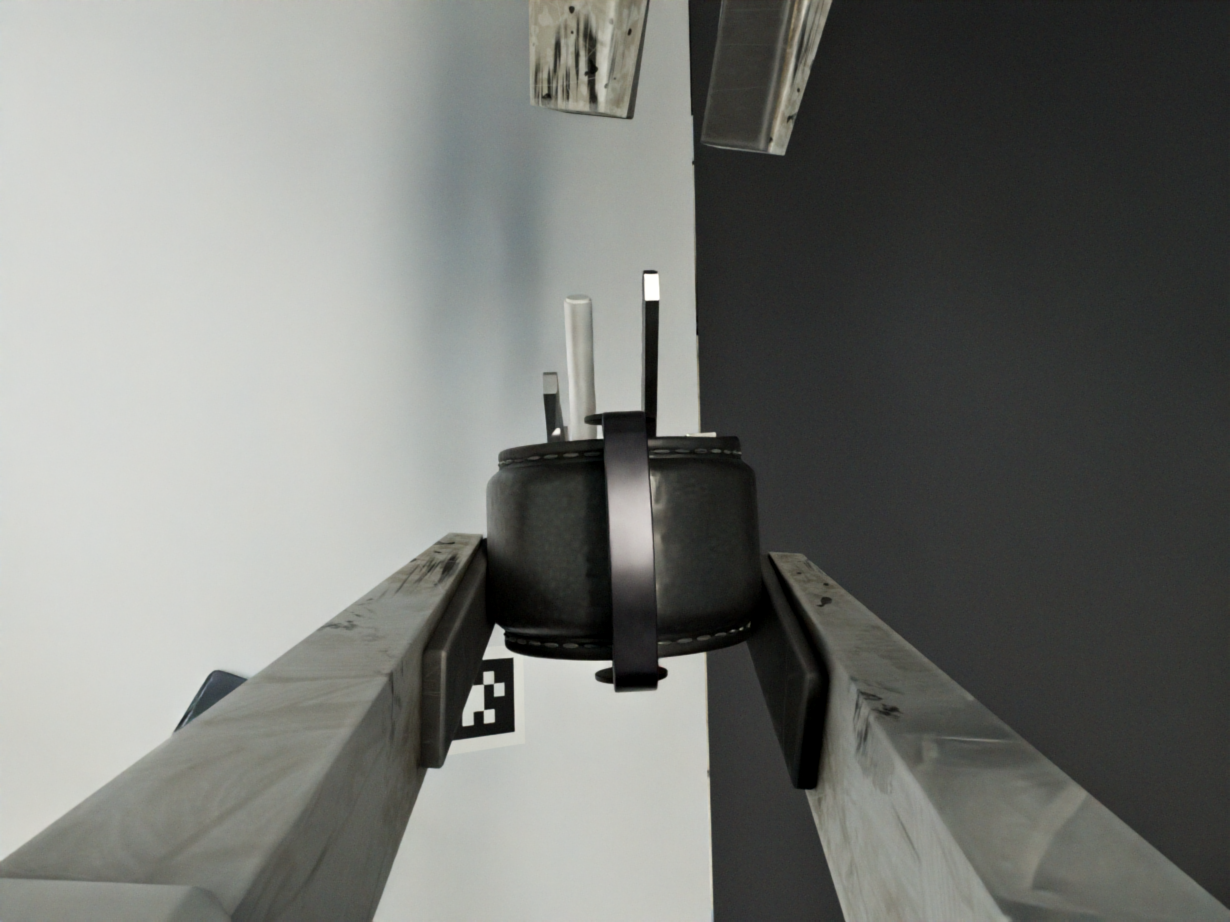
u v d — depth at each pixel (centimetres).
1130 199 48.1
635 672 7.3
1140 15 49.5
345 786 5.3
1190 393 44.3
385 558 49.2
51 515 38.7
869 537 56.8
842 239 62.6
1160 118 47.7
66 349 40.3
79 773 37.6
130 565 40.4
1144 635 44.1
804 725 7.4
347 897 5.5
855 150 63.0
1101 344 48.0
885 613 55.0
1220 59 46.0
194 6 47.6
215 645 42.2
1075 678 46.1
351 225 51.7
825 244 63.6
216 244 45.9
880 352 58.5
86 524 39.5
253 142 48.5
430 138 57.0
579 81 9.7
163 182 44.7
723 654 64.4
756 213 69.5
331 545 47.2
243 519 44.2
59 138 41.8
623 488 7.3
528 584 8.4
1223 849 40.3
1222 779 40.8
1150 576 44.3
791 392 63.7
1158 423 45.2
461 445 54.1
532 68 10.1
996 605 49.9
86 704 38.2
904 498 55.4
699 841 61.7
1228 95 45.4
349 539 47.9
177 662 41.0
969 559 51.5
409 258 54.1
